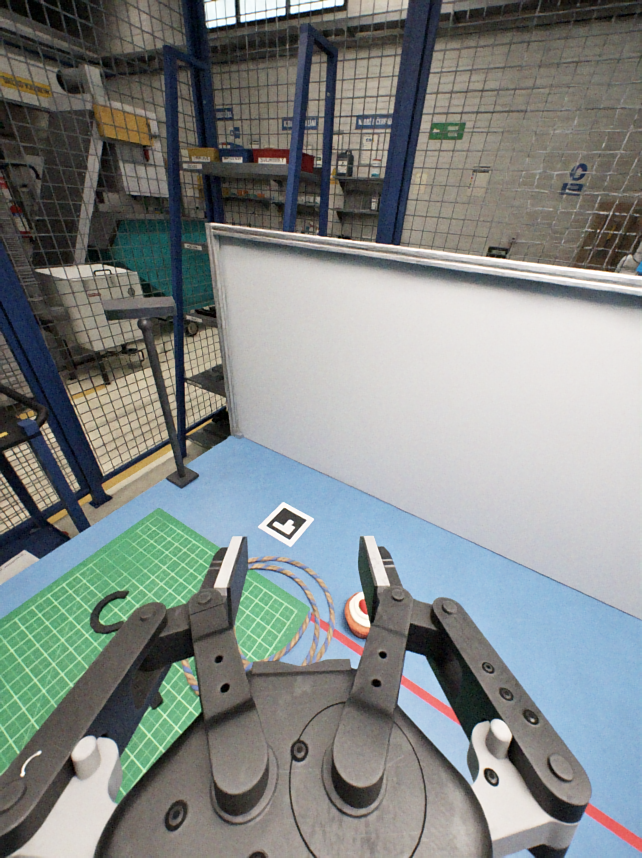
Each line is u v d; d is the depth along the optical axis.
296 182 1.191
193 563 0.677
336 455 0.877
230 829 0.067
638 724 0.509
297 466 0.957
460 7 3.174
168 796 0.071
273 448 1.006
